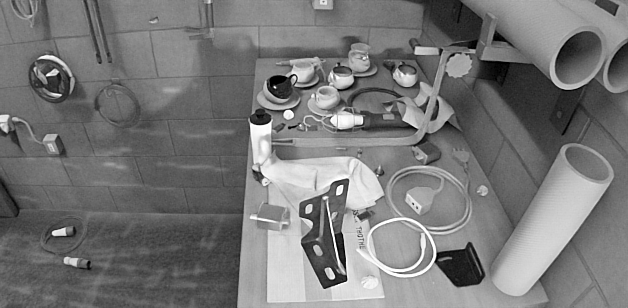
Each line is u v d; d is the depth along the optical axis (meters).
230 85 1.454
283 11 1.271
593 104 0.528
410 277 0.674
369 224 0.776
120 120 1.540
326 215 0.679
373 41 1.349
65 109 1.491
